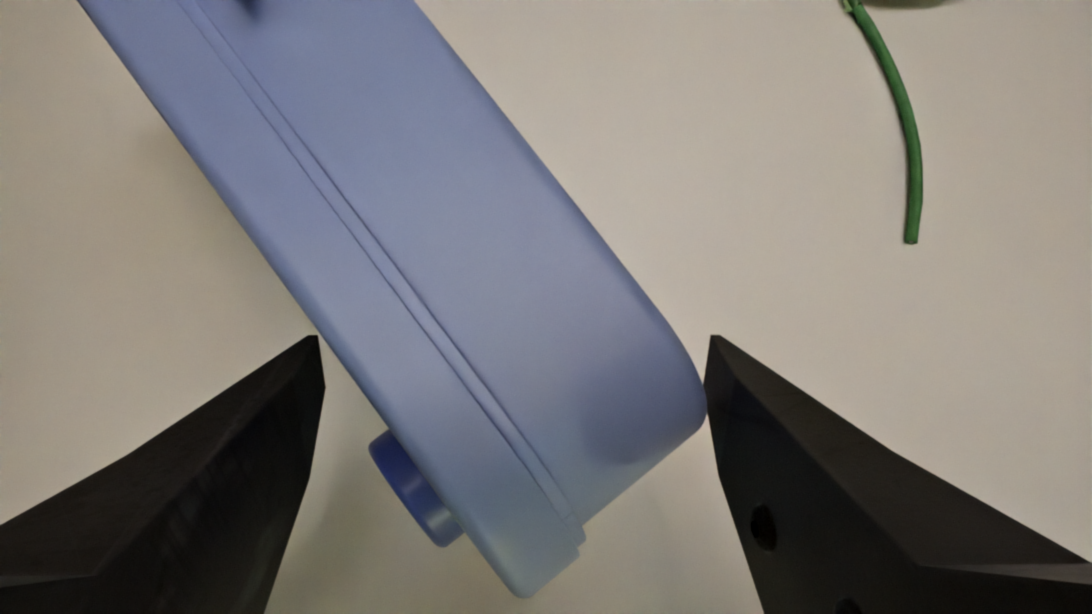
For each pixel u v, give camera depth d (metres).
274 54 0.115
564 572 0.188
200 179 0.201
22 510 0.180
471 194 0.113
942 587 0.070
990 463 0.205
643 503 0.194
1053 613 0.057
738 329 0.206
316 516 0.186
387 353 0.104
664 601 0.189
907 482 0.086
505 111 0.214
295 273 0.105
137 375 0.189
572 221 0.114
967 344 0.212
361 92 0.115
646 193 0.213
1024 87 0.232
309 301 0.104
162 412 0.187
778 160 0.219
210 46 0.111
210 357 0.191
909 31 0.233
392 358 0.104
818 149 0.221
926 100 0.228
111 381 0.188
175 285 0.195
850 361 0.208
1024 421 0.209
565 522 0.109
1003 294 0.216
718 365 0.120
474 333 0.109
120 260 0.195
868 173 0.221
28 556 0.073
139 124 0.203
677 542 0.193
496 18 0.220
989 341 0.213
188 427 0.095
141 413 0.187
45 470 0.182
